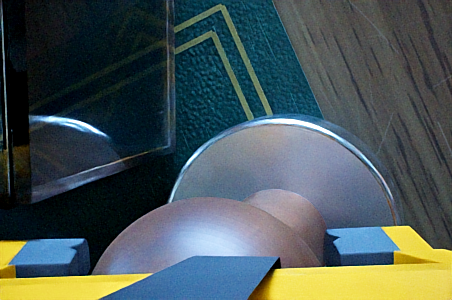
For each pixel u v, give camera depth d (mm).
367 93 180
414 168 179
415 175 179
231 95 188
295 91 183
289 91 184
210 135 191
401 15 175
